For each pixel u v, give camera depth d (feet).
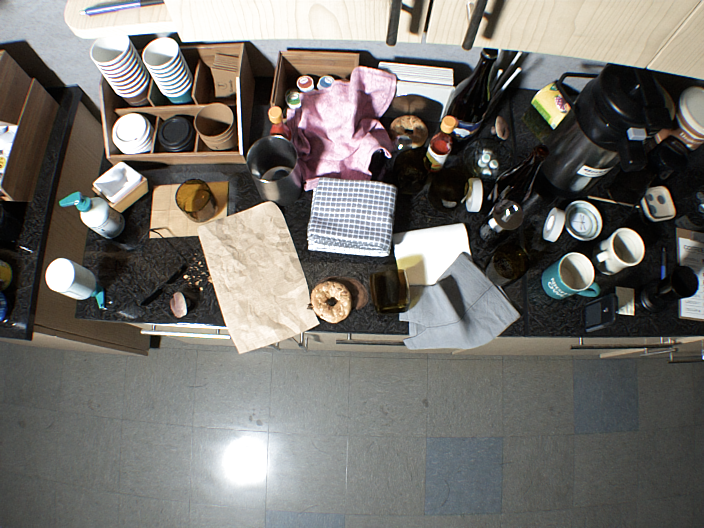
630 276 3.387
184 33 1.777
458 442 5.932
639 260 3.098
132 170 3.326
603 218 3.496
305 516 5.703
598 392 6.072
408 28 1.746
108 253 3.415
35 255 3.410
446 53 3.432
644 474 5.786
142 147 3.447
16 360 6.126
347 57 3.346
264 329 3.289
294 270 3.384
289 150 3.265
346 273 3.385
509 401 6.055
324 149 3.437
